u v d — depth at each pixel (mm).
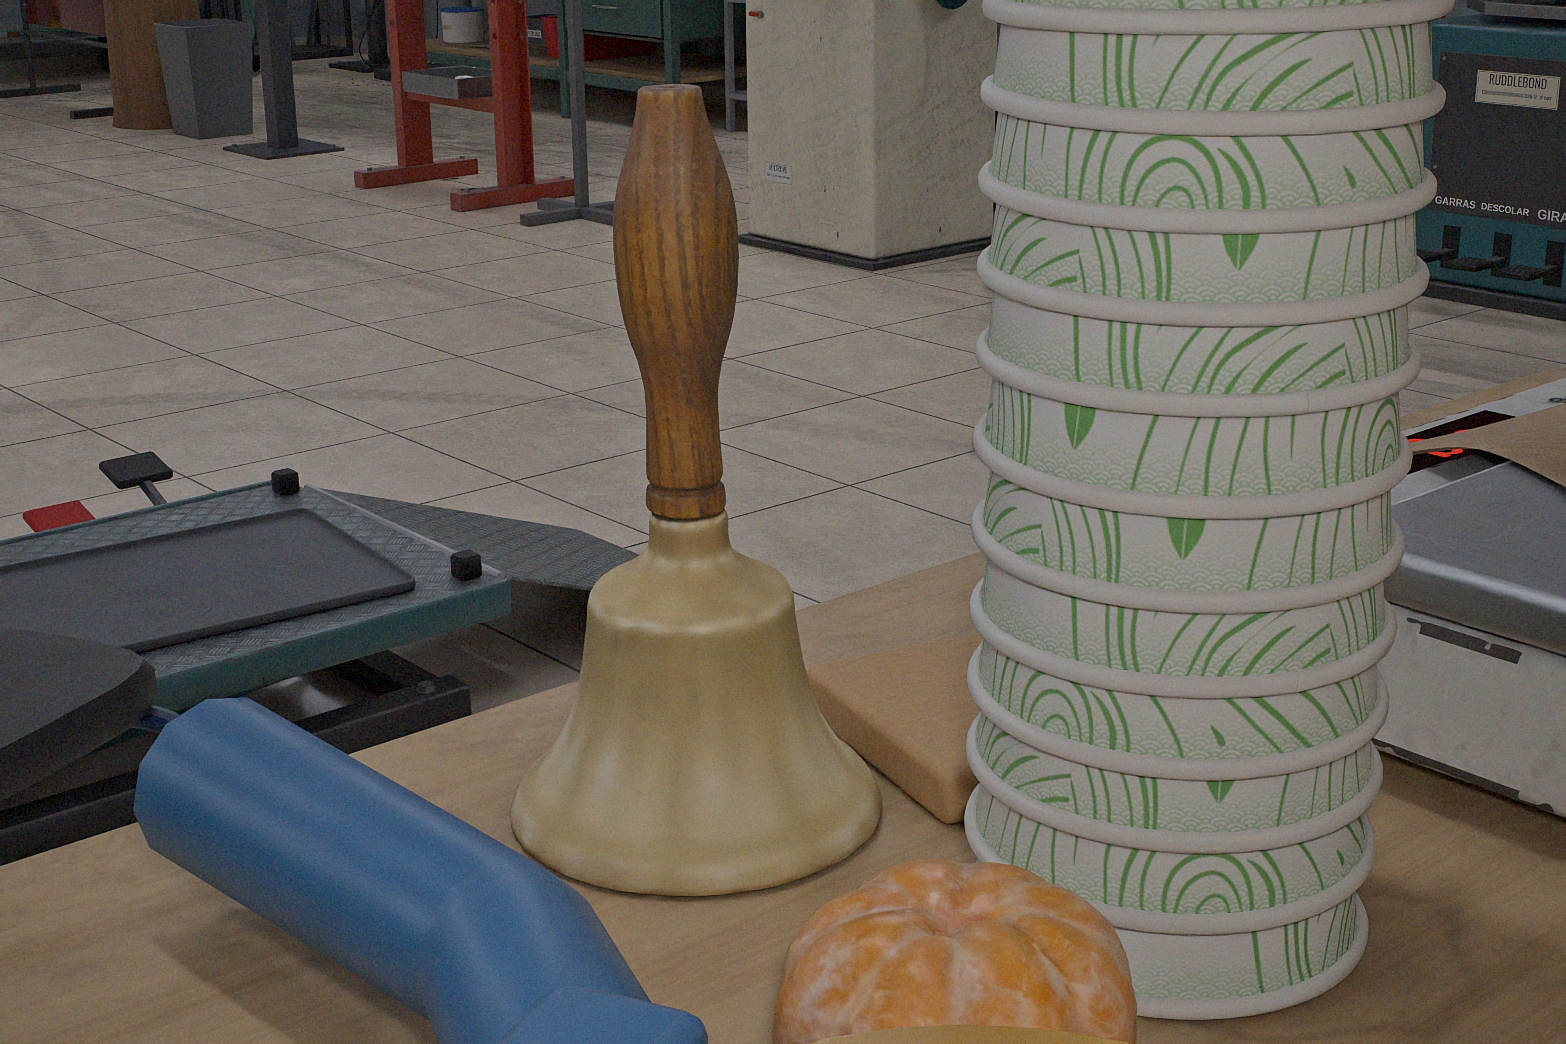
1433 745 458
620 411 3989
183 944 413
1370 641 376
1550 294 4634
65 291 5081
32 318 4804
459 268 5291
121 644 2381
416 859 355
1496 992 390
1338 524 360
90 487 3566
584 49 8030
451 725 511
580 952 324
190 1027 384
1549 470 499
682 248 413
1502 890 427
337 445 3791
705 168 413
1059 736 375
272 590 2544
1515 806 463
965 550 3209
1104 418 354
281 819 376
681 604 432
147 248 5589
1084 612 367
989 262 373
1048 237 353
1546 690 434
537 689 2712
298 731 403
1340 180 337
